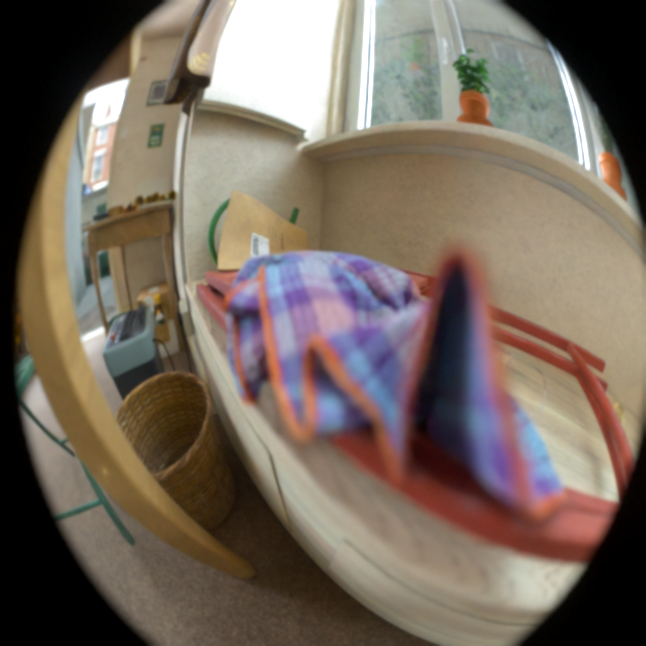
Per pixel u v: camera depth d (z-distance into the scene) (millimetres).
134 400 279
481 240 395
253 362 121
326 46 399
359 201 626
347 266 178
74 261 1001
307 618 182
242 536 325
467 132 246
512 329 381
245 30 157
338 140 469
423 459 70
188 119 297
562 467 71
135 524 195
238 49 190
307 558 312
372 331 98
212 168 391
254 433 205
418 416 109
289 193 619
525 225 292
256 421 153
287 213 644
